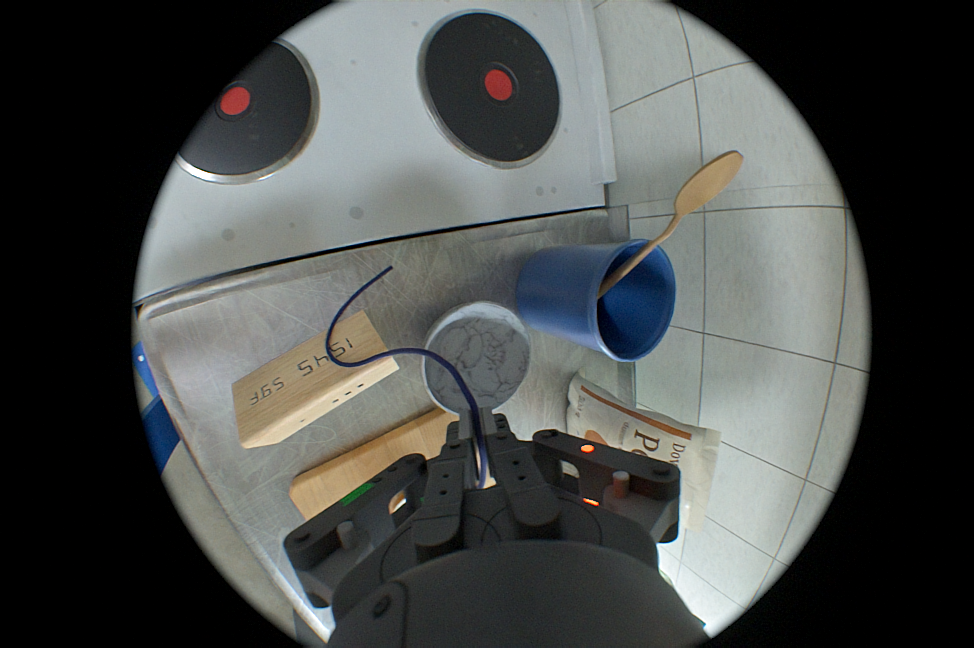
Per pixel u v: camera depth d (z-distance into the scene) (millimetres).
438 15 310
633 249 345
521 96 368
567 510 89
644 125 381
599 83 390
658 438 364
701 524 352
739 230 322
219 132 240
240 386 285
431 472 108
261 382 286
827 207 238
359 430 366
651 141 380
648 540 74
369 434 373
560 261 357
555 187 424
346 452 364
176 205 241
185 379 272
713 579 467
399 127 321
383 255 341
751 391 357
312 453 345
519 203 404
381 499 106
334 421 351
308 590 83
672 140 356
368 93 300
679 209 280
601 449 116
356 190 316
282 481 334
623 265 341
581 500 93
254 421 259
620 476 99
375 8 279
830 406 277
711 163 235
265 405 269
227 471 304
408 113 322
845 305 247
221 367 287
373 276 341
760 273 315
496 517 90
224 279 275
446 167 353
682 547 520
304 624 1080
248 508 320
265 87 249
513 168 389
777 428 336
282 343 311
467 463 119
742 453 384
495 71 348
